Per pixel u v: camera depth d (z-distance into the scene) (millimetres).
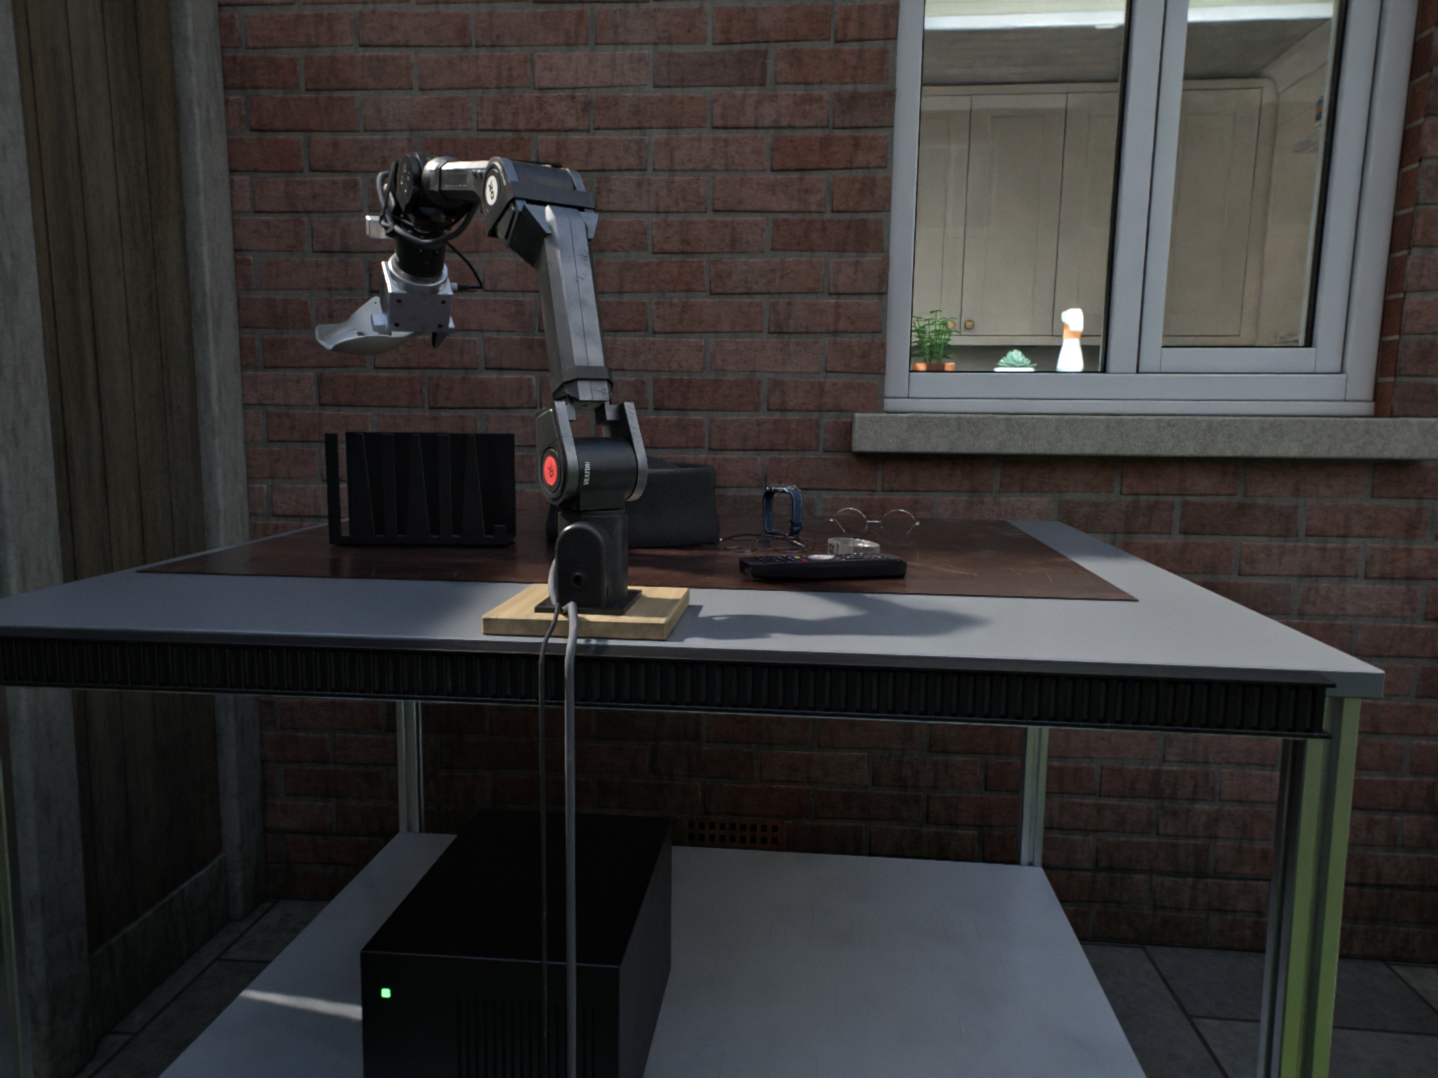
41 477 1498
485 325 1969
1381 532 1884
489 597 1033
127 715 1749
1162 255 1928
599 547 870
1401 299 1841
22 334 1458
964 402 1975
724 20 1857
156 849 1842
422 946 1114
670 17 1866
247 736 2068
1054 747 1988
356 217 1964
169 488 1852
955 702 792
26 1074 998
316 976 1471
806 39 1850
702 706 811
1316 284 1930
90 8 1637
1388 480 1869
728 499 1975
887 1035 1346
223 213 1946
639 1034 1219
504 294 1960
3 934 973
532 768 2085
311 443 2032
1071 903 2029
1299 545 1898
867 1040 1335
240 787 2048
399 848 1889
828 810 2043
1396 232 1863
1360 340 1901
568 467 870
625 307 1942
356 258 1974
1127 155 1891
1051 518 1930
